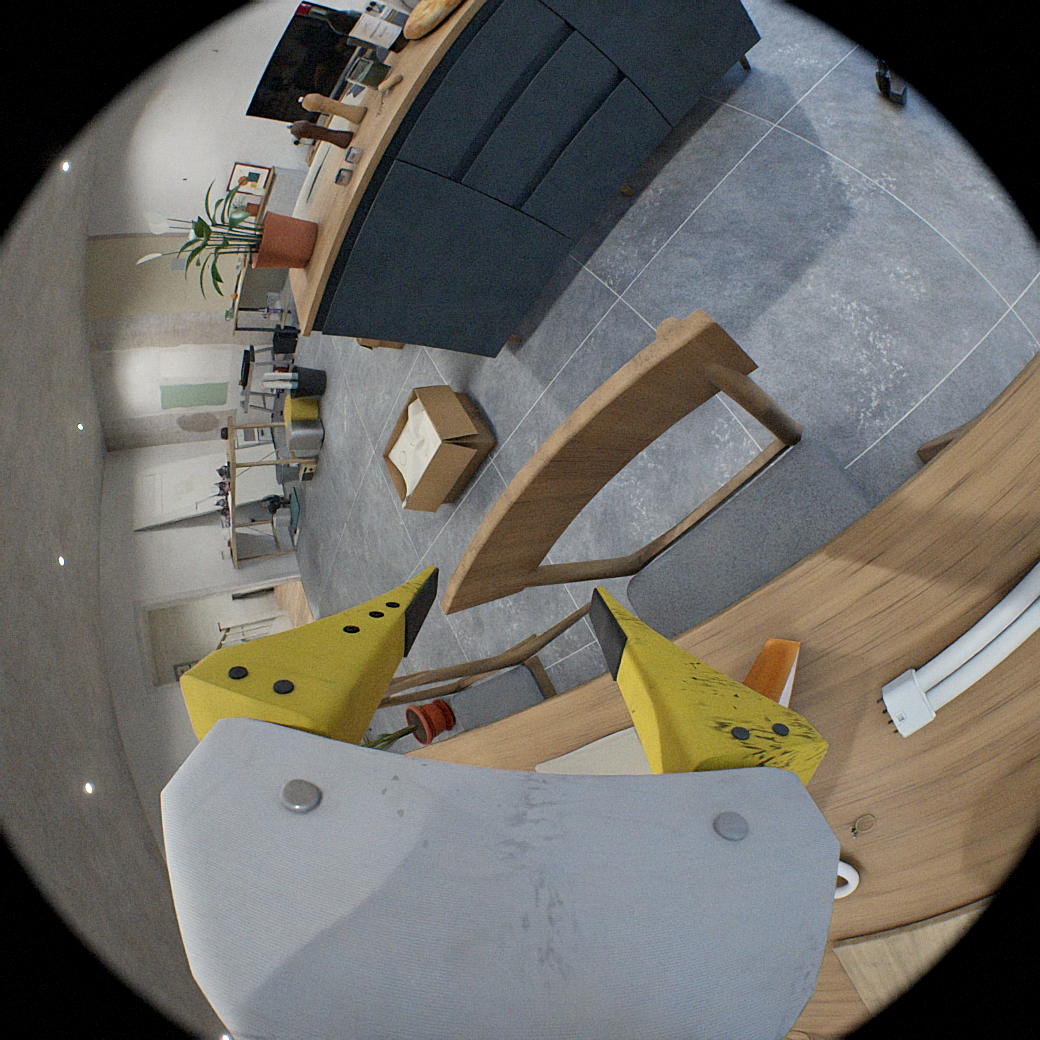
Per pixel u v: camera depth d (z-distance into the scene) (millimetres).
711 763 64
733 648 293
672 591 638
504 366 1466
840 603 226
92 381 2487
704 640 312
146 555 3197
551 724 463
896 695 177
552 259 1026
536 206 831
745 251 768
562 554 1400
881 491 663
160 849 1805
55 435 1673
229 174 1916
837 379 694
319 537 3470
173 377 3305
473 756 613
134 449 3593
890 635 197
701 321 223
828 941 189
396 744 2945
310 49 1142
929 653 173
